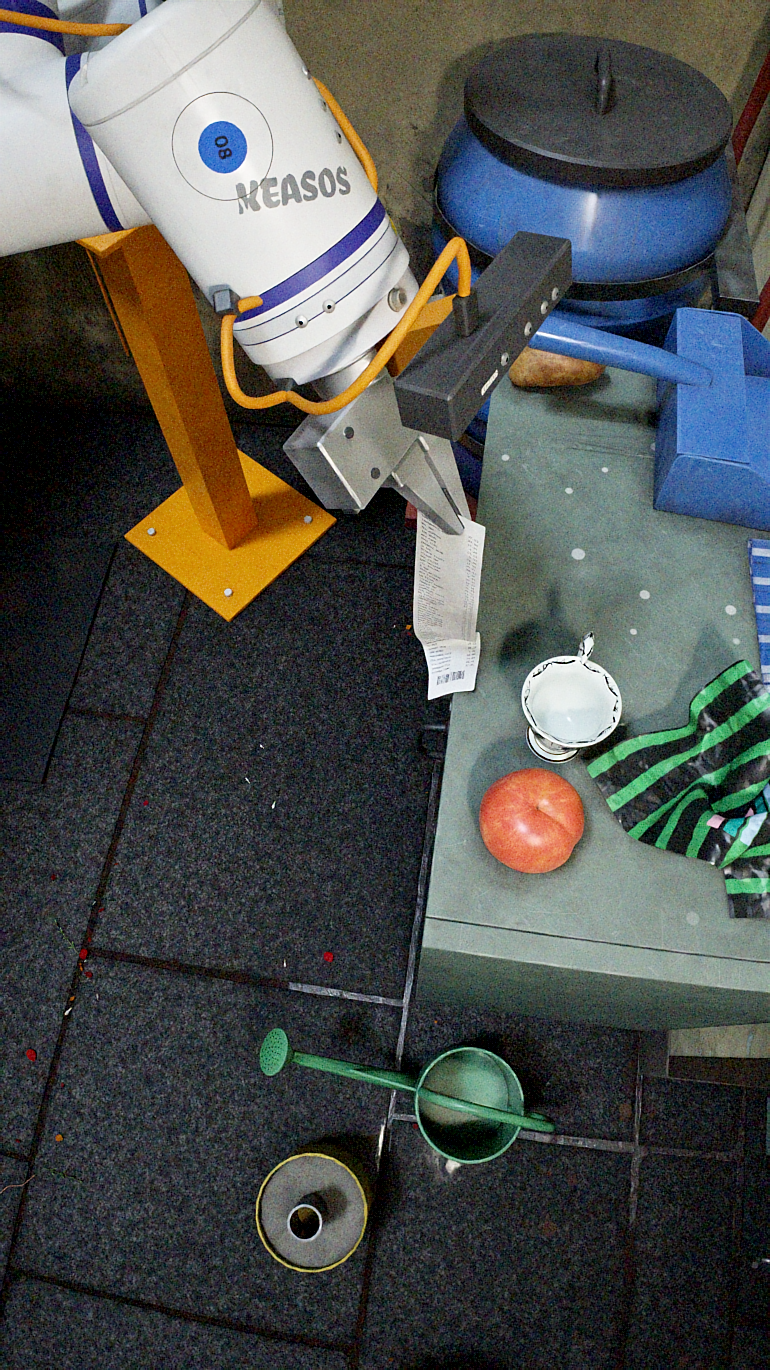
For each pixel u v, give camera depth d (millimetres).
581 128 846
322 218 334
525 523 786
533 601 747
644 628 732
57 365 1901
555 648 725
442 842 650
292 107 309
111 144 311
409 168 1332
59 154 385
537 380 838
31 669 1710
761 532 777
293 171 319
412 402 334
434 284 306
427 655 741
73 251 1510
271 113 304
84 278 1567
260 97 299
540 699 663
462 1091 1343
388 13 1095
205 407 1466
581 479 809
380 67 1175
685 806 616
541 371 827
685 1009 822
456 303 324
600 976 627
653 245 892
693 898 626
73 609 1771
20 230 415
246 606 1772
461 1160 1111
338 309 358
